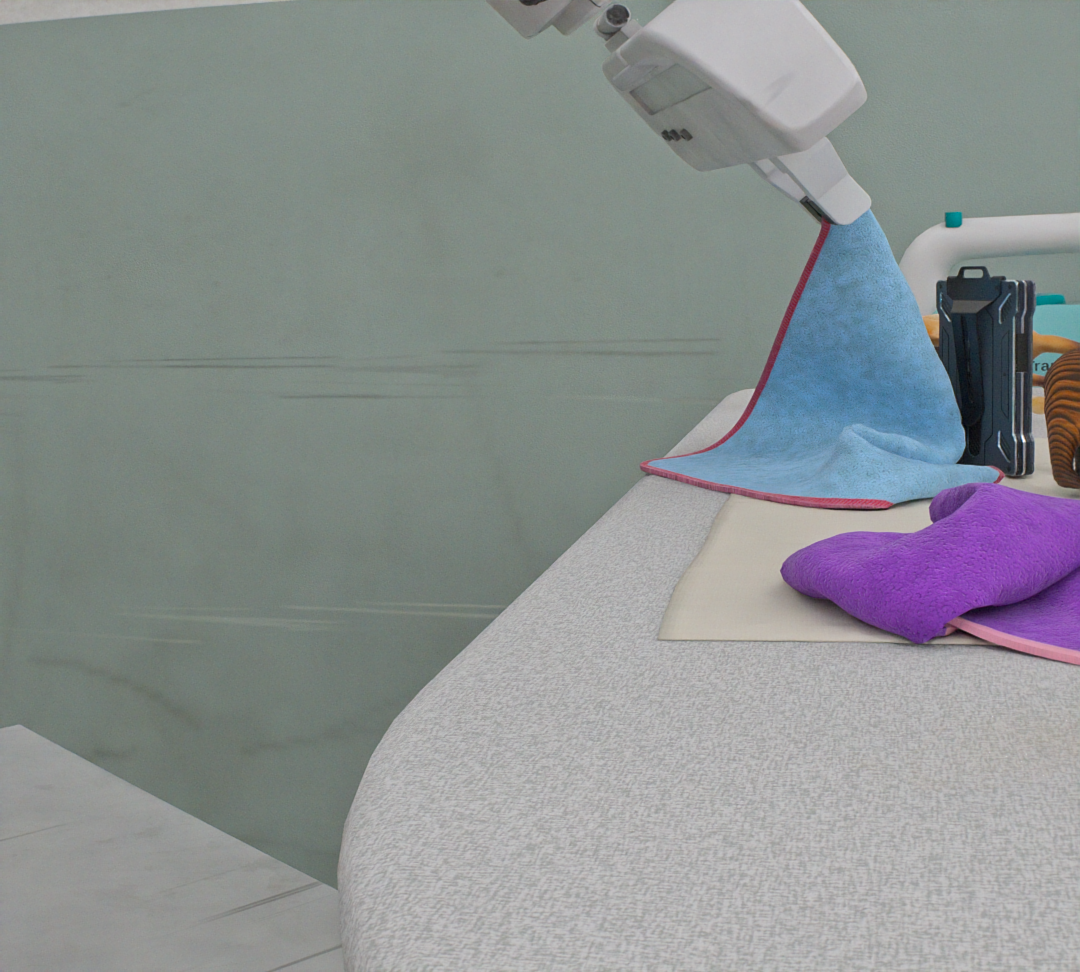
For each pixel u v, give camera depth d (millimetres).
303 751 1440
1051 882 251
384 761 328
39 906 480
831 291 664
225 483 1401
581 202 1281
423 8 1275
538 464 1335
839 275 659
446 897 255
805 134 544
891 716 342
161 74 1336
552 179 1282
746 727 339
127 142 1356
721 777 308
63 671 1479
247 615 1424
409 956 234
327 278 1341
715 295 1273
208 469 1402
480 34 1270
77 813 561
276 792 1455
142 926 467
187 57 1328
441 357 1334
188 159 1347
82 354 1407
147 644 1453
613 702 360
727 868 263
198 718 1457
